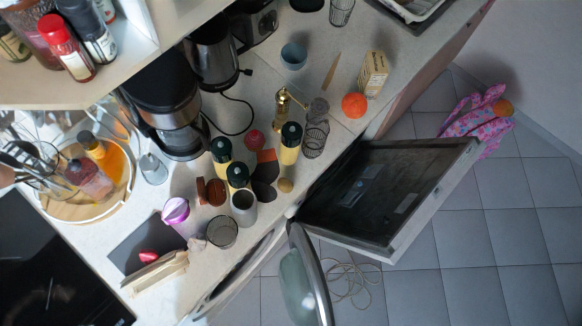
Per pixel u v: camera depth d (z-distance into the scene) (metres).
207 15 0.744
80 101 0.648
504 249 2.117
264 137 1.201
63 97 0.648
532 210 2.217
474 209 2.189
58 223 1.088
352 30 1.437
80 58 0.608
